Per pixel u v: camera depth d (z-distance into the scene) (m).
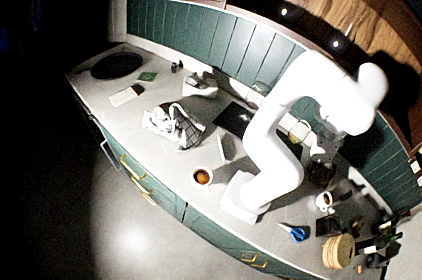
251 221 0.487
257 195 0.387
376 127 0.462
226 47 0.682
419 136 0.181
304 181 0.634
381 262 0.344
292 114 0.724
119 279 0.811
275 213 0.525
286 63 0.581
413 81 0.212
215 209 0.492
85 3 0.895
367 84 0.155
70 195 1.051
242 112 0.774
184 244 1.145
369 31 0.266
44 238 0.684
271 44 0.562
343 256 0.361
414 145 0.201
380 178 0.554
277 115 0.288
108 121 0.575
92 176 1.232
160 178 0.512
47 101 1.495
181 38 0.768
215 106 0.759
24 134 1.091
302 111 0.681
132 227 1.110
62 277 0.560
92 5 0.889
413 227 0.344
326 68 0.184
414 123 0.214
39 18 1.038
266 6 0.451
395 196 0.503
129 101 0.660
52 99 1.543
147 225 1.157
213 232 0.711
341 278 0.378
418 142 0.183
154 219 1.202
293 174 0.293
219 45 0.692
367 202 0.656
